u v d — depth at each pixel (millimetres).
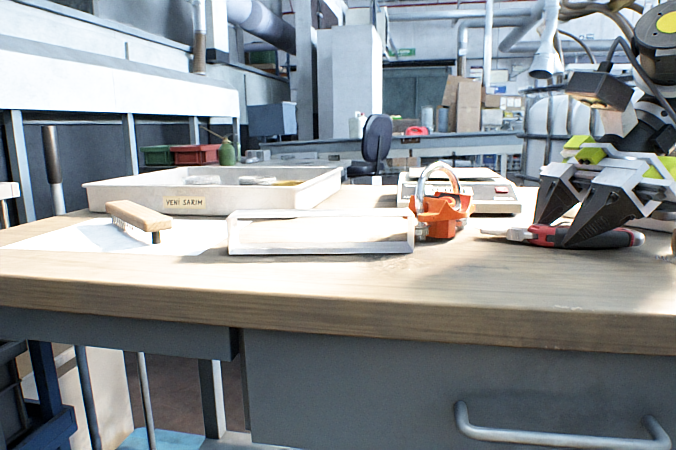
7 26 2200
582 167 463
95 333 411
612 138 435
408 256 428
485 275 373
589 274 370
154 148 2038
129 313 370
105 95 2528
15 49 1953
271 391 382
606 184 401
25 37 2311
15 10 2271
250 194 619
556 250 443
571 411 335
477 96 6394
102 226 583
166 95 3140
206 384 1083
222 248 469
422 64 13731
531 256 424
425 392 355
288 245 467
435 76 13651
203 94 3668
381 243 470
